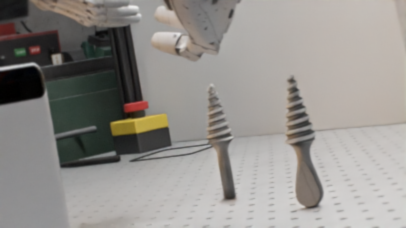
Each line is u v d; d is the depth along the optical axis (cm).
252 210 87.1
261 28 156.0
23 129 73.8
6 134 72.7
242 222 81.9
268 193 95.7
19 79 73.8
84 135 199.9
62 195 75.7
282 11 152.3
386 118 141.0
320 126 150.4
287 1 151.2
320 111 149.9
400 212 73.9
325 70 147.9
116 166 149.4
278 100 155.9
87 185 130.0
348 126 146.4
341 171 101.8
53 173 75.3
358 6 141.5
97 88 203.0
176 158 145.9
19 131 73.5
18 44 231.2
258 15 156.1
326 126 149.5
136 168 141.3
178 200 101.5
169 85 174.2
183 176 121.7
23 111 73.9
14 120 73.3
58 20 278.8
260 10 155.6
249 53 158.8
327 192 89.8
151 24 175.2
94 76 202.7
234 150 142.9
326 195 88.2
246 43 159.0
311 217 78.6
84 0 91.9
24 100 74.0
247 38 158.6
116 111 205.6
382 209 76.5
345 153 116.4
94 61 213.4
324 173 102.6
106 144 203.3
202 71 167.5
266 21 155.0
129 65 179.4
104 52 256.3
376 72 141.0
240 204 91.7
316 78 149.4
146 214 95.6
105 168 149.2
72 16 96.8
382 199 81.0
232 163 126.7
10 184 72.6
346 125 146.6
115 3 91.6
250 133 161.5
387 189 85.5
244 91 161.0
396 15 136.9
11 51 229.8
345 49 144.5
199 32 56.8
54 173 75.3
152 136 166.3
